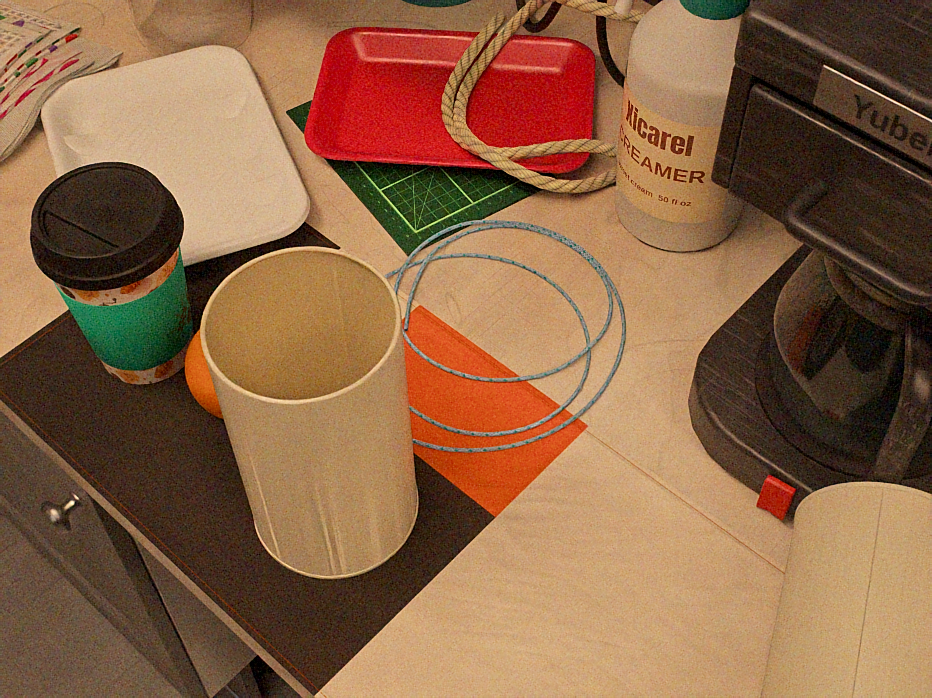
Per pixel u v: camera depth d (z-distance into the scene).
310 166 0.932
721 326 0.788
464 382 0.808
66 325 0.839
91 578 1.393
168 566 0.760
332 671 0.689
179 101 0.971
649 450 0.777
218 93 0.976
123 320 0.744
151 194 0.729
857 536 0.634
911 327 0.625
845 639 0.599
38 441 0.812
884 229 0.557
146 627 1.315
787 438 0.731
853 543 0.632
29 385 0.809
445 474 0.766
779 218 0.600
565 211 0.902
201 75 0.985
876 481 0.653
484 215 0.896
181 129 0.951
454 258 0.875
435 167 0.926
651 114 0.785
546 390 0.806
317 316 0.685
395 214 0.897
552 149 0.890
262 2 1.051
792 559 0.662
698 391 0.758
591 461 0.771
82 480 0.786
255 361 0.690
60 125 0.940
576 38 1.020
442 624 0.706
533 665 0.691
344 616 0.709
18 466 1.250
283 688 1.629
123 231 0.711
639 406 0.797
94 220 0.717
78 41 1.016
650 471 0.766
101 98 0.968
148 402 0.800
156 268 0.719
